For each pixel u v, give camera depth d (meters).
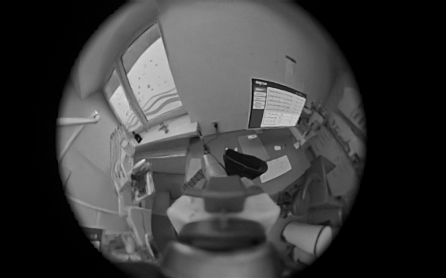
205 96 0.550
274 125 0.400
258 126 0.427
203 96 0.549
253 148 0.620
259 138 0.681
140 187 0.368
